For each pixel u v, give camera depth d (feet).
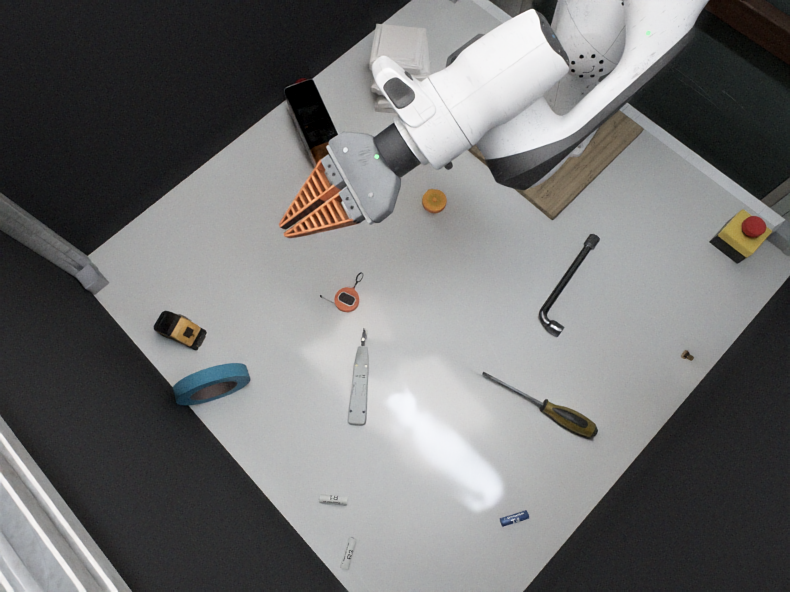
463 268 3.692
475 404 3.409
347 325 3.576
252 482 3.227
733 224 3.578
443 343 3.532
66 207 3.325
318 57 4.064
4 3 2.328
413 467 3.296
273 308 3.618
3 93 2.584
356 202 2.108
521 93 1.870
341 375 3.474
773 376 2.566
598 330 3.548
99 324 3.133
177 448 2.494
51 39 2.572
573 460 3.299
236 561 1.996
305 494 3.255
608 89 2.038
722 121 5.418
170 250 3.755
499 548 3.153
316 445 3.342
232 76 3.570
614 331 3.545
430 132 1.912
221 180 3.921
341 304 3.583
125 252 3.754
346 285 3.663
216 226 3.808
